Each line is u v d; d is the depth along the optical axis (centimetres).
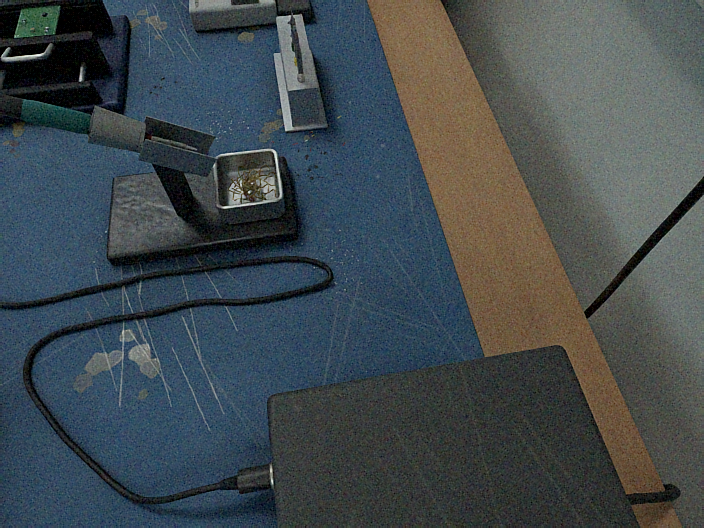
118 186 43.6
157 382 36.4
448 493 23.4
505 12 60.1
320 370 37.1
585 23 45.4
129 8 59.6
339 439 24.5
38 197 44.9
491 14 63.9
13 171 46.4
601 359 38.1
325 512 22.9
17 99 31.3
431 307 39.9
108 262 41.5
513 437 24.7
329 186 46.1
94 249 42.1
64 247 42.2
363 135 49.5
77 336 38.1
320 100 51.5
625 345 46.5
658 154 38.9
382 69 54.6
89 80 51.2
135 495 31.8
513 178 47.2
